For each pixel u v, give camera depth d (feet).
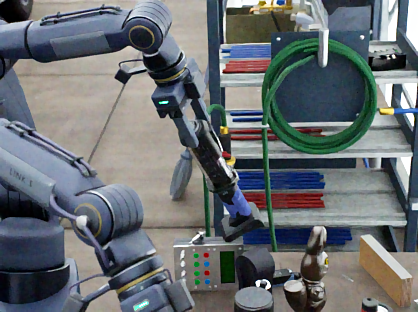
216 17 6.555
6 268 4.909
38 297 4.888
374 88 6.562
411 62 7.033
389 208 7.542
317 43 6.426
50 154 3.088
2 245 4.919
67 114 17.204
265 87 6.610
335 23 9.265
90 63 20.819
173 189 12.962
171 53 4.073
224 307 5.213
